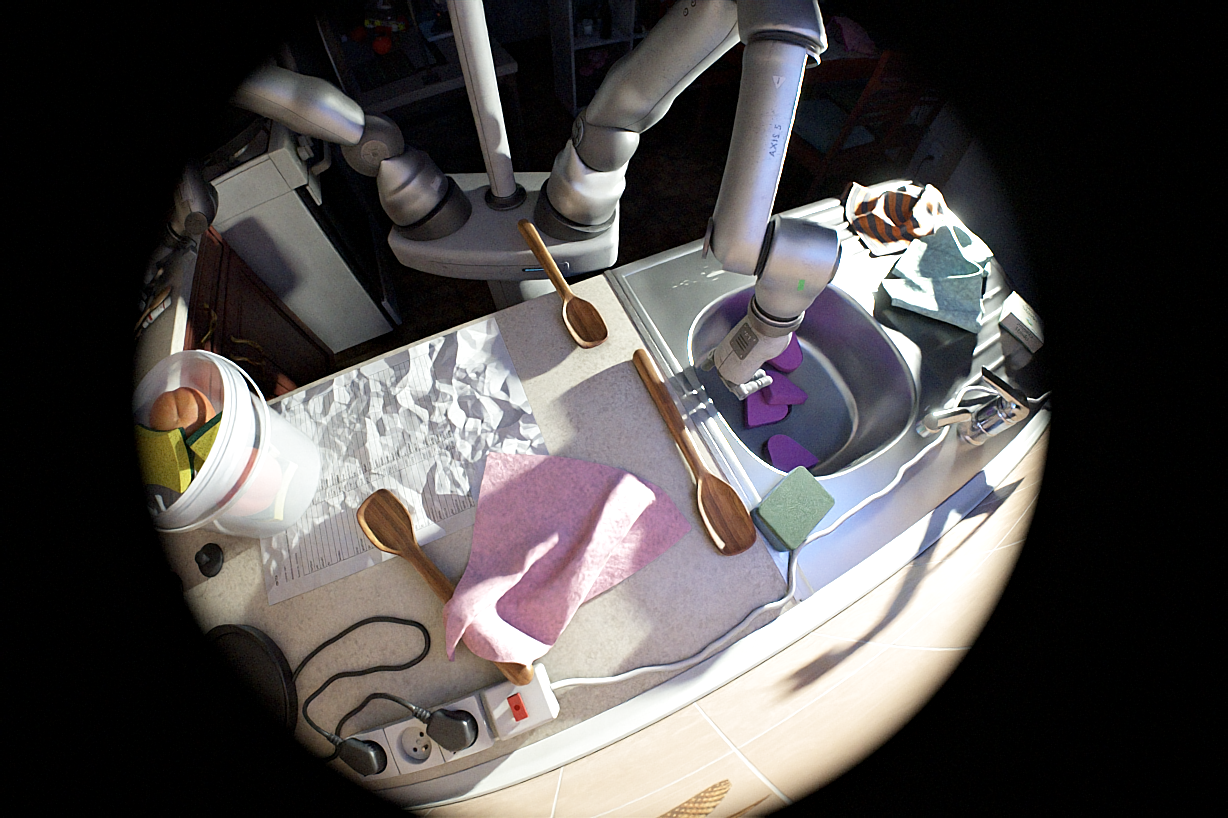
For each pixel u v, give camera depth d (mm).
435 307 1725
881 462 536
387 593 468
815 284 389
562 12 1908
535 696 389
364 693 416
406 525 494
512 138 2286
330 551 489
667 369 603
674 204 1997
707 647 435
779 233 381
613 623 454
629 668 431
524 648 399
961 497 497
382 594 468
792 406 742
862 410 706
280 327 1165
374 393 592
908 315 655
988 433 511
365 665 430
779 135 344
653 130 2303
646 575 477
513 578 452
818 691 284
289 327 1224
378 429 565
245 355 926
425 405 582
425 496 522
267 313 1111
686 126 2324
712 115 2386
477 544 493
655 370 581
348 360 1612
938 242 685
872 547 486
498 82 1378
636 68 485
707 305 662
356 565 482
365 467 540
